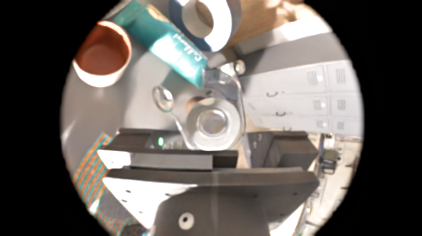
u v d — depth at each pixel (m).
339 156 1.704
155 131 0.090
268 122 1.679
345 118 0.995
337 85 0.819
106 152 0.067
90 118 0.199
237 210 0.051
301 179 0.054
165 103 0.284
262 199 0.060
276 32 1.137
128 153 0.066
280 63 1.019
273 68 1.036
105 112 0.214
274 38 1.195
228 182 0.054
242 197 0.056
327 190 1.593
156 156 0.065
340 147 1.759
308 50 0.905
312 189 0.056
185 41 0.236
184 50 0.237
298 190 0.056
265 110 1.502
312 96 1.020
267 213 0.070
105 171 0.213
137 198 0.062
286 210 0.069
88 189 0.192
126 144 0.076
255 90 1.309
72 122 0.179
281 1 0.791
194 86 0.334
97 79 0.153
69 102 0.174
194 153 0.067
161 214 0.055
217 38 0.257
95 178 0.202
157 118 0.278
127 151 0.067
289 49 1.058
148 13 0.186
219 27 0.235
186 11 0.252
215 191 0.055
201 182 0.053
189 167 0.060
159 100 0.276
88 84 0.192
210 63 0.364
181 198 0.055
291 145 0.077
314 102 1.056
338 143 1.839
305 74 0.898
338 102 0.921
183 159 0.063
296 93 1.085
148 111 0.264
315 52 0.848
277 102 1.297
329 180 1.650
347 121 1.005
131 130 0.085
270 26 0.992
